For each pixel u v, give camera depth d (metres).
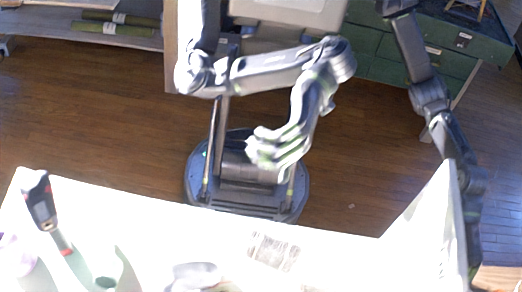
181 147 2.075
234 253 0.891
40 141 1.977
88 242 0.854
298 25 1.006
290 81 0.760
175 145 2.077
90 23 2.100
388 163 2.185
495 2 3.686
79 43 2.440
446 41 1.634
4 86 2.162
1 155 1.889
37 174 0.726
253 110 2.280
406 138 2.310
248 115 2.254
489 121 2.516
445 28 1.584
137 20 2.163
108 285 0.774
